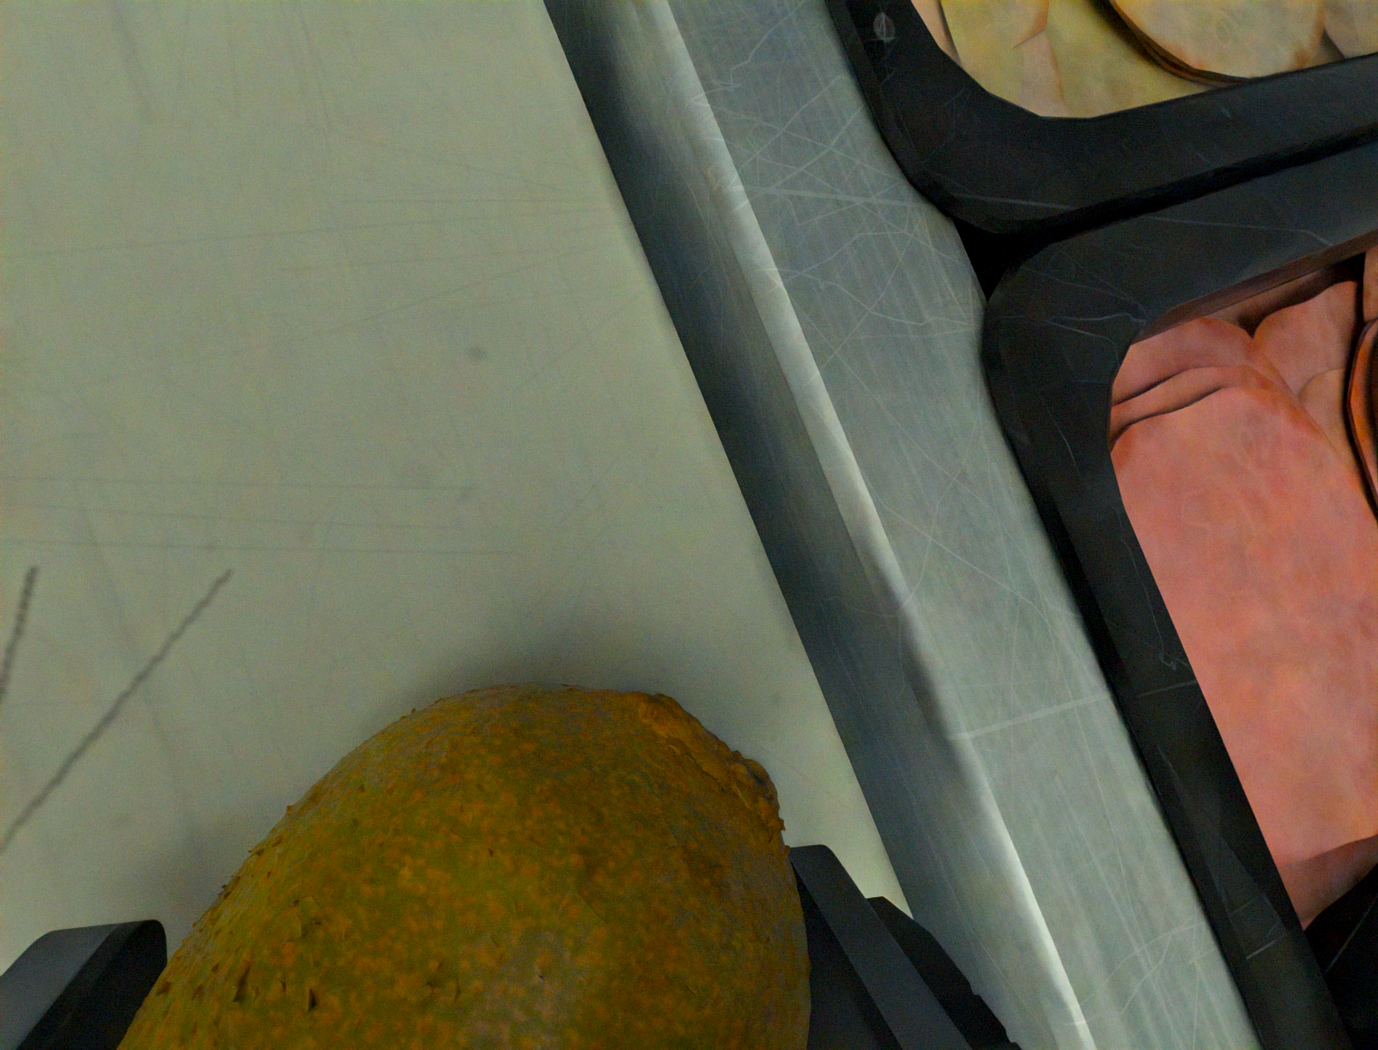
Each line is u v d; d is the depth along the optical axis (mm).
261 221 75
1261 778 128
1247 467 140
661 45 79
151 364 70
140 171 72
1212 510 134
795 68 82
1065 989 74
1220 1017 80
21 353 67
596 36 93
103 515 67
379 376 76
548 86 88
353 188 79
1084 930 76
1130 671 80
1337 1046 80
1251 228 99
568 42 103
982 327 85
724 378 95
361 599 72
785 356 78
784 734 84
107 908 62
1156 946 78
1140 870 79
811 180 81
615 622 80
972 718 76
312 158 78
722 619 84
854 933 52
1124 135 94
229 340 72
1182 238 94
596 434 83
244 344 73
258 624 69
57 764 63
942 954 56
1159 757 79
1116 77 154
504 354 81
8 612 63
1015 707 78
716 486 87
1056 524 81
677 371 87
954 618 77
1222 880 79
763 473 94
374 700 71
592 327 85
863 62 83
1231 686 129
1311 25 172
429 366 78
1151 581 83
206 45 76
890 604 76
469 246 82
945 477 80
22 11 71
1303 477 144
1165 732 80
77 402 68
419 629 74
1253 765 128
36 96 71
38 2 72
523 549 78
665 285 102
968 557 79
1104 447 84
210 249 73
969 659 77
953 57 140
